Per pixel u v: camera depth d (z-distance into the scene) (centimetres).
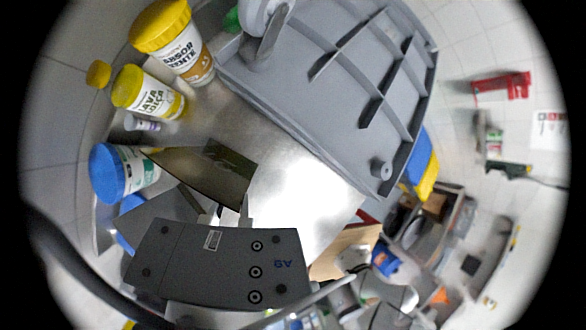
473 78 25.9
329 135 24.6
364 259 48.0
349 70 23.2
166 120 22.8
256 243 7.8
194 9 12.5
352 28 22.9
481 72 20.3
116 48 6.3
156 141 22.7
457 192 80.6
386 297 26.4
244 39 14.0
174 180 24.8
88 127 7.6
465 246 64.6
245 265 6.4
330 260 54.0
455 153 67.6
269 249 7.6
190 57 14.4
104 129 11.4
